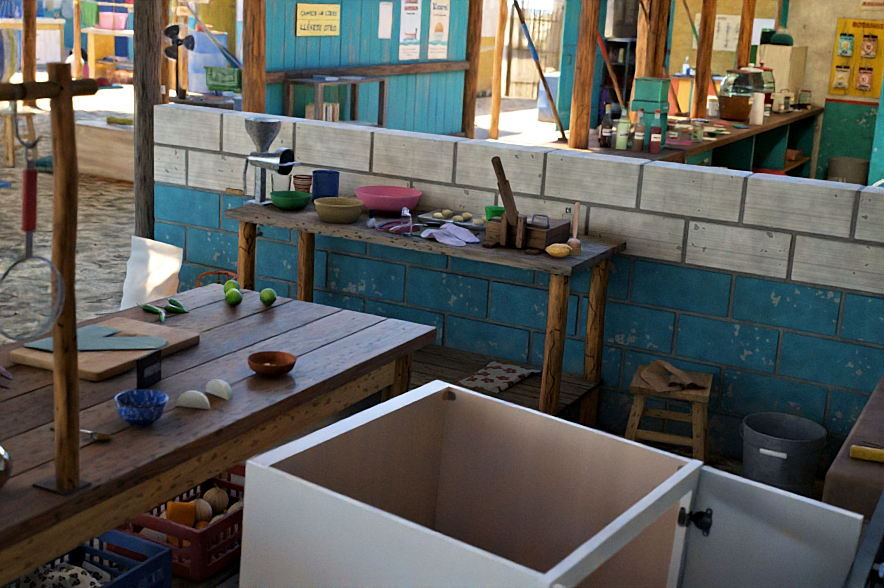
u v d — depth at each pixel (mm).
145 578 2705
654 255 4611
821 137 10454
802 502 2120
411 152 5021
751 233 4421
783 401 4485
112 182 9925
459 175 4938
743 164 8490
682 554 2253
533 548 2455
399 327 3049
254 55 8611
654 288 4638
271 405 2443
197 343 2813
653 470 2271
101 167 9833
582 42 6391
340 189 5221
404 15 10533
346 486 2258
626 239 4651
